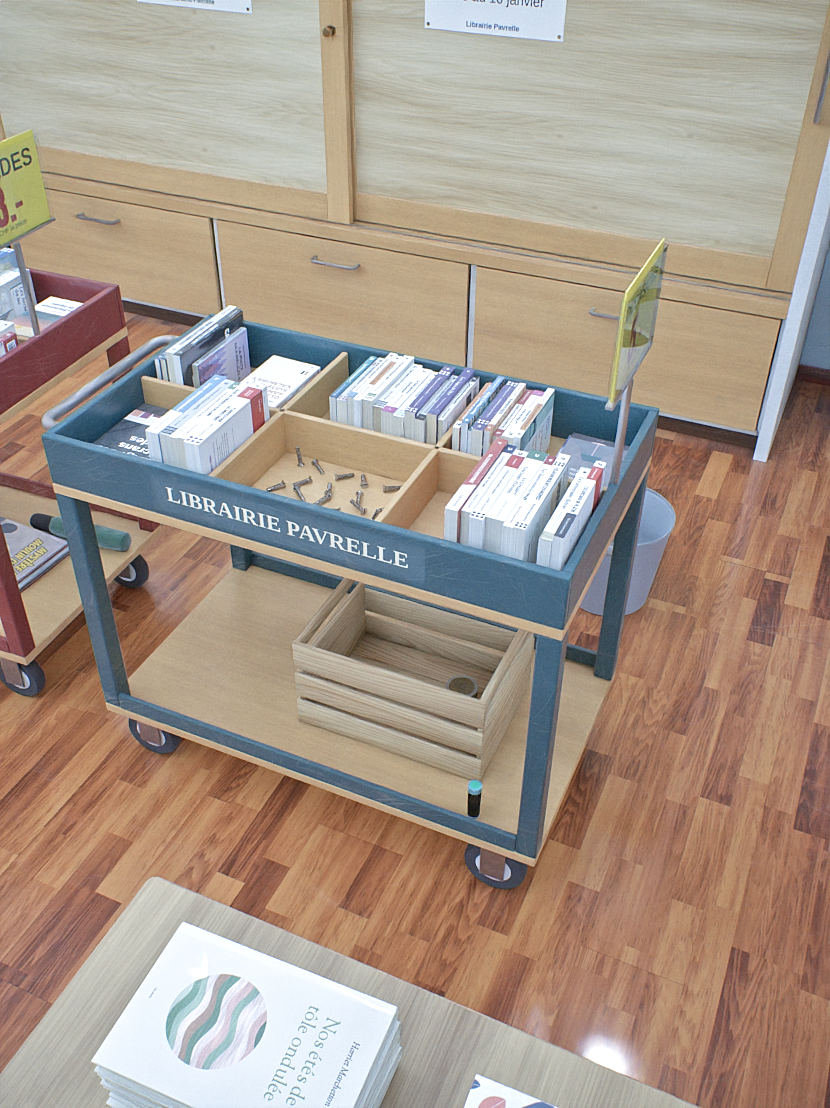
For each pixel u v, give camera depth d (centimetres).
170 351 199.4
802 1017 188.3
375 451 188.6
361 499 185.5
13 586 223.7
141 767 233.0
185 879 210.3
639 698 250.3
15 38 364.8
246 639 238.4
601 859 214.4
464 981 193.4
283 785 229.2
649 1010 189.2
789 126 284.7
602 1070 105.4
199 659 233.2
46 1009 189.0
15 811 223.5
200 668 231.0
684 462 331.8
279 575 256.7
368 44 319.8
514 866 202.2
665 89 292.3
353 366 212.7
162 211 375.5
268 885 209.3
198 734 214.8
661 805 225.3
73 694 250.7
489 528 158.7
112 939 116.6
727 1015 188.5
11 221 199.5
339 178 342.0
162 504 179.9
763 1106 176.2
